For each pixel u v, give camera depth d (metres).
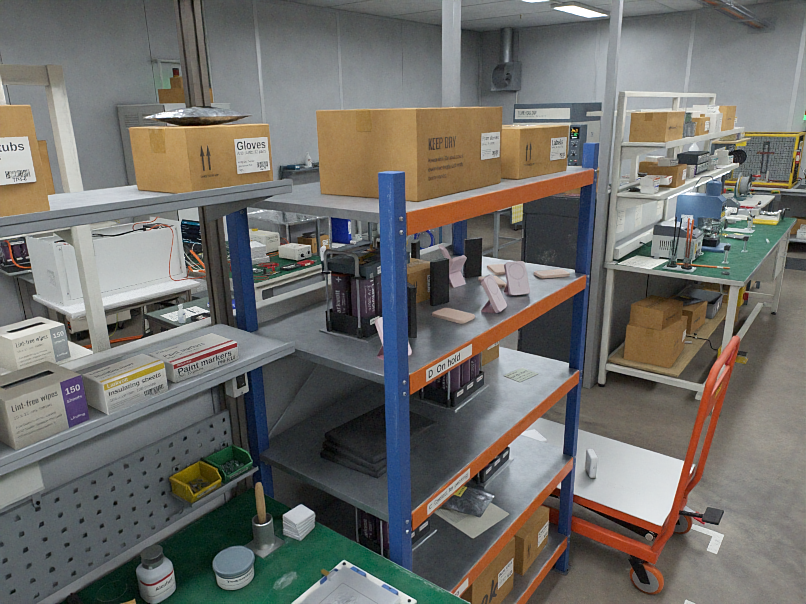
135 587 1.356
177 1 1.334
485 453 1.719
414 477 1.599
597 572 2.496
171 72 5.959
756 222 5.015
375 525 1.829
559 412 3.803
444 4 2.206
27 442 0.981
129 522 1.435
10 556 1.232
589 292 4.044
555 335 4.275
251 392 1.673
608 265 3.873
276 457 1.705
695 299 4.626
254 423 1.701
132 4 5.554
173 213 5.444
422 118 1.326
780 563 2.525
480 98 10.419
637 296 4.644
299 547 1.469
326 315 1.613
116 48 5.507
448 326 1.642
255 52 6.690
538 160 1.807
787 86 7.784
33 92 5.036
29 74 1.229
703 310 4.660
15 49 4.884
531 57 9.709
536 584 2.240
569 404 2.287
